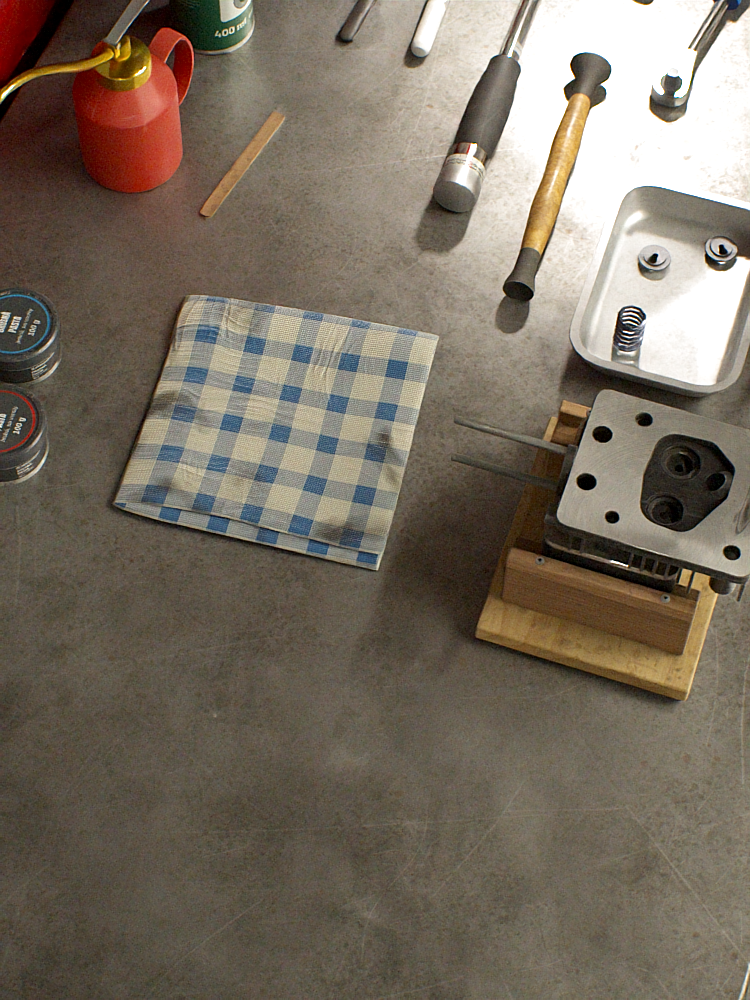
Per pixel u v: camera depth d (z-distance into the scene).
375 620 1.388
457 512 1.430
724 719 1.354
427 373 1.475
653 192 1.547
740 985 1.266
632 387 1.483
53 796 1.322
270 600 1.394
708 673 1.371
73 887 1.292
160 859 1.302
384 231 1.551
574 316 1.483
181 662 1.371
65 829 1.311
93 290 1.521
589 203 1.566
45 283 1.523
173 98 1.517
